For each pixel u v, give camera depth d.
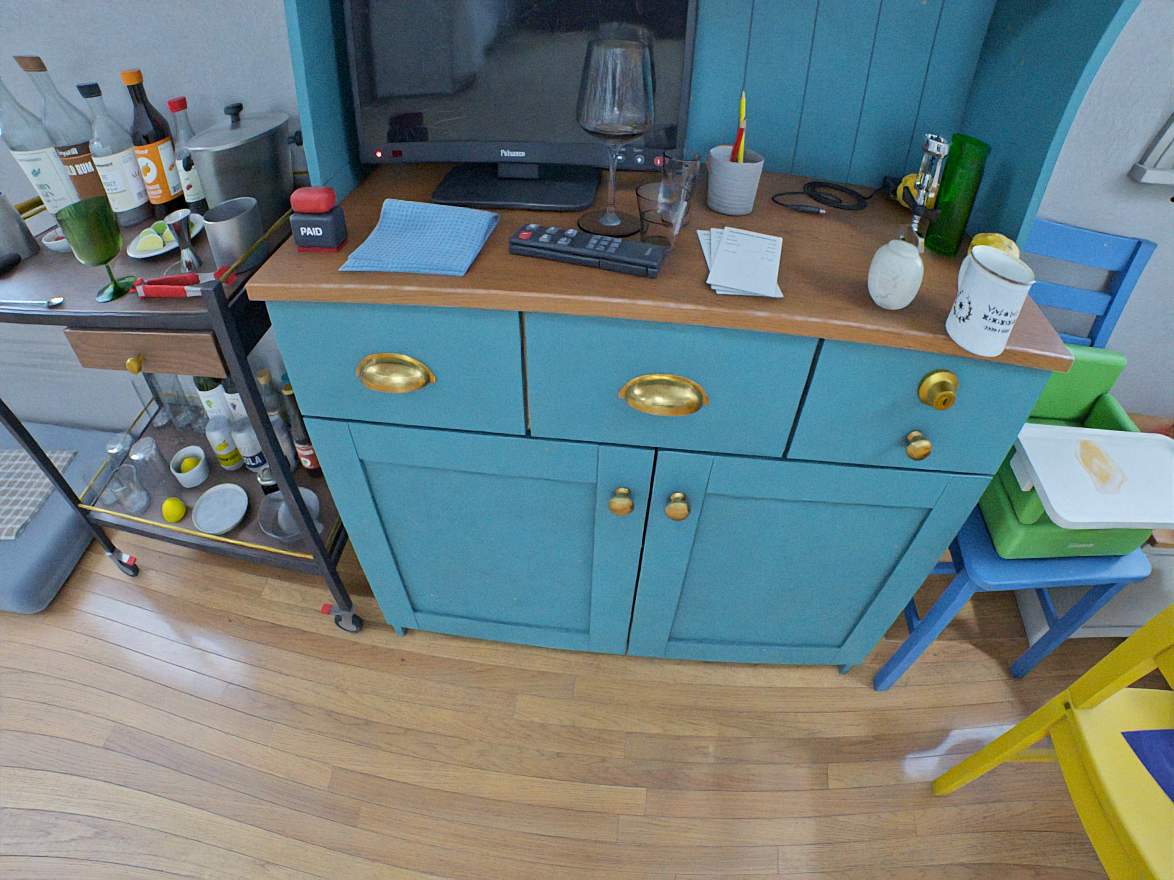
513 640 1.168
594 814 1.004
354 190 0.844
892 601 0.976
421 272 0.660
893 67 0.786
